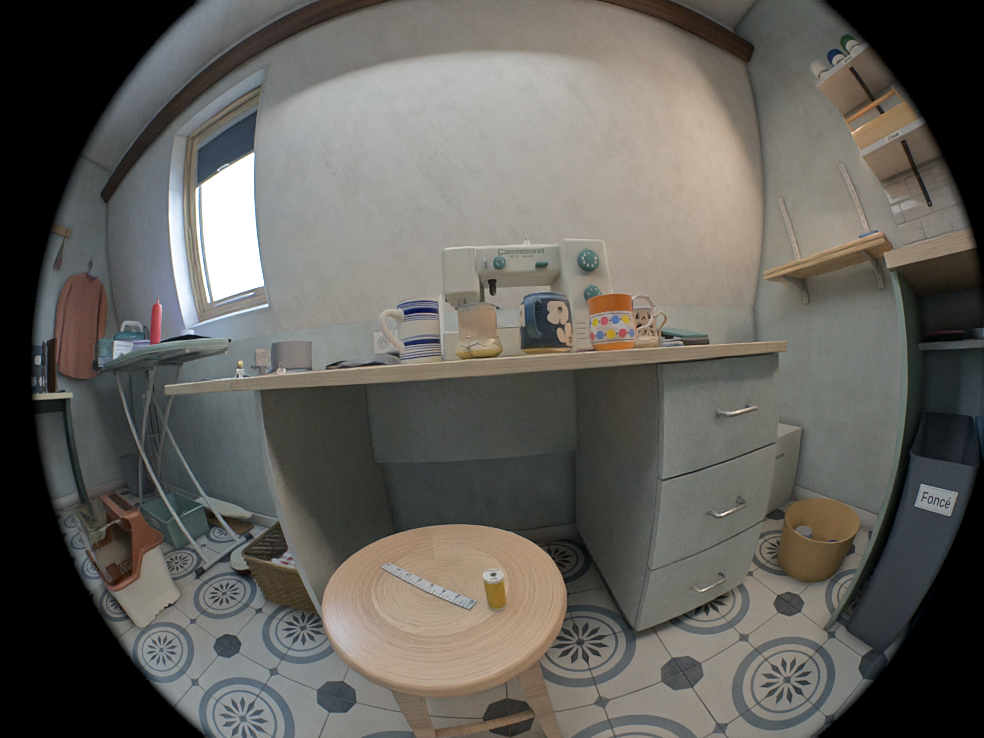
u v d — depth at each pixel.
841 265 0.511
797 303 0.818
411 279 0.938
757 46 0.363
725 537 0.454
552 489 1.024
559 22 0.525
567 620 0.576
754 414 0.458
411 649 0.168
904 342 0.158
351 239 0.848
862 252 0.362
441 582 0.279
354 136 0.684
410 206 0.830
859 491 0.435
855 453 0.498
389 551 0.338
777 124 0.577
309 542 0.451
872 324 0.432
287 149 0.643
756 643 0.274
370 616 0.204
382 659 0.148
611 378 0.658
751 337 1.105
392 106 0.656
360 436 0.825
